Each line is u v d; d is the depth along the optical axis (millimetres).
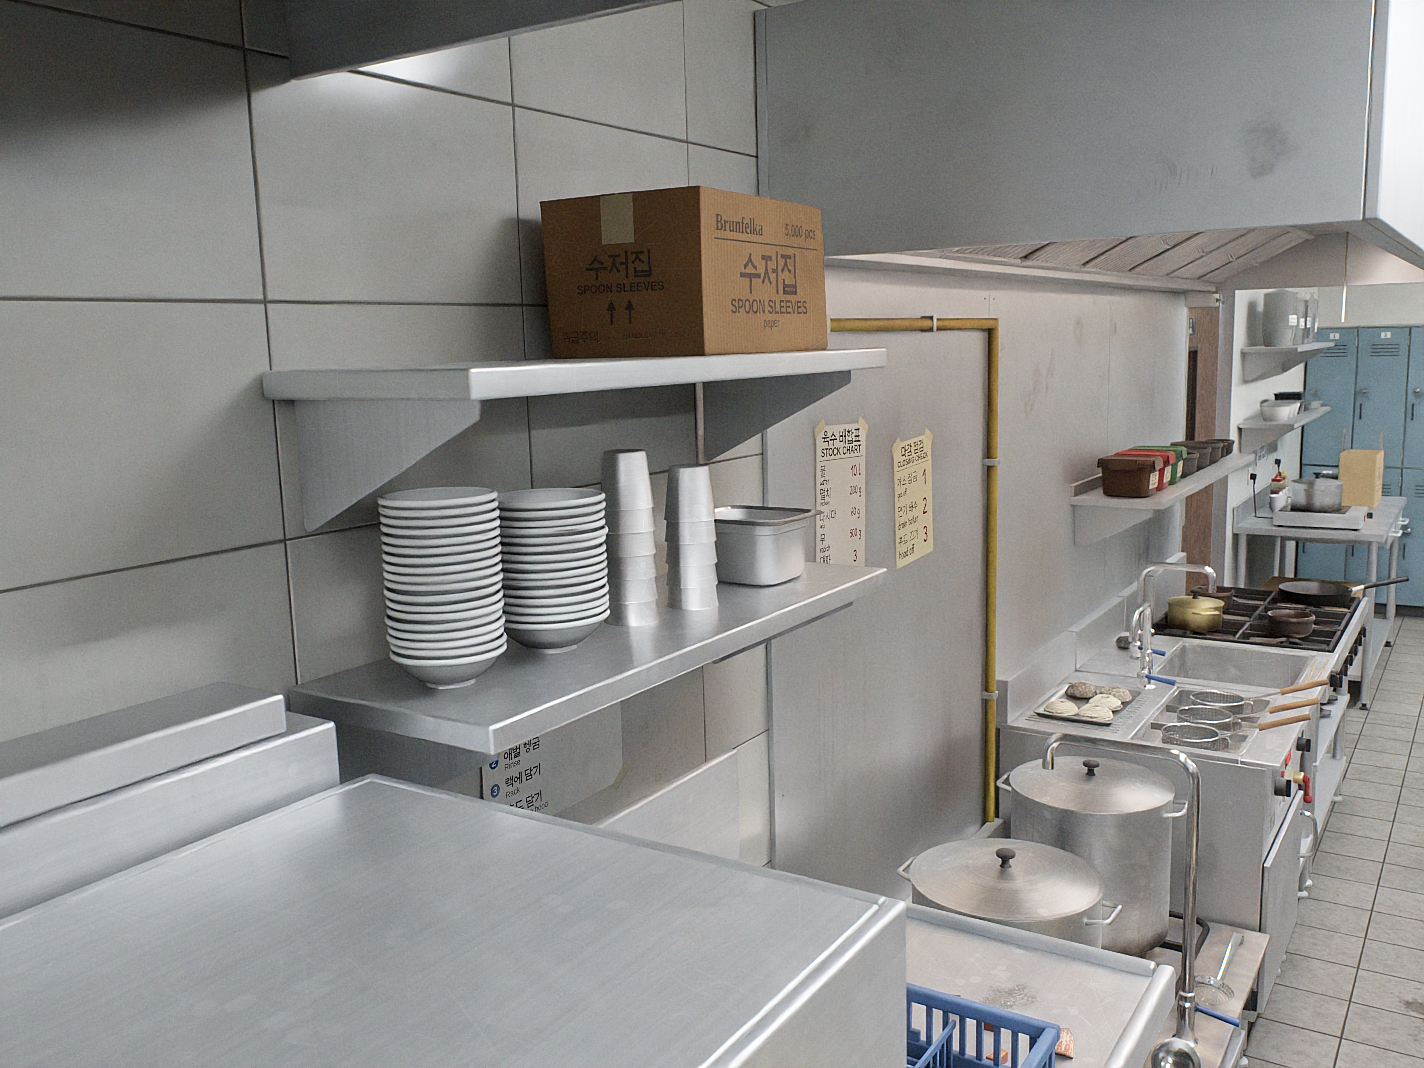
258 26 1257
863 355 1795
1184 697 3510
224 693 1167
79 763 998
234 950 874
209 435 1239
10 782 952
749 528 1774
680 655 1439
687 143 1914
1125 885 2672
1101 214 1792
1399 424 7479
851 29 1959
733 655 2023
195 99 1203
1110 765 2870
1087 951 1809
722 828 2094
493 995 804
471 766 1250
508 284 1593
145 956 869
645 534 1567
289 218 1303
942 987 1747
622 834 1058
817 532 2326
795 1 2163
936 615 2856
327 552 1373
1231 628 4288
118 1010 798
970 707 3082
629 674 1356
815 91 2008
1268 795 2907
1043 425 3428
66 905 954
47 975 846
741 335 1559
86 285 1123
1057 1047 1574
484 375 1135
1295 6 1620
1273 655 3872
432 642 1265
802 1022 786
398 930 897
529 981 820
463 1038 755
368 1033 763
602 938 877
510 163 1582
